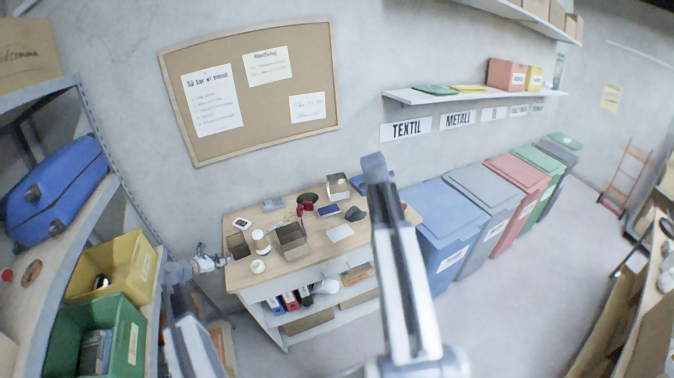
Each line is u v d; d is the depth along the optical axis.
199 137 0.901
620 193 1.946
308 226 1.055
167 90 0.745
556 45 1.448
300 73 0.928
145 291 0.707
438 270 1.270
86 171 0.551
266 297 0.930
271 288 0.908
